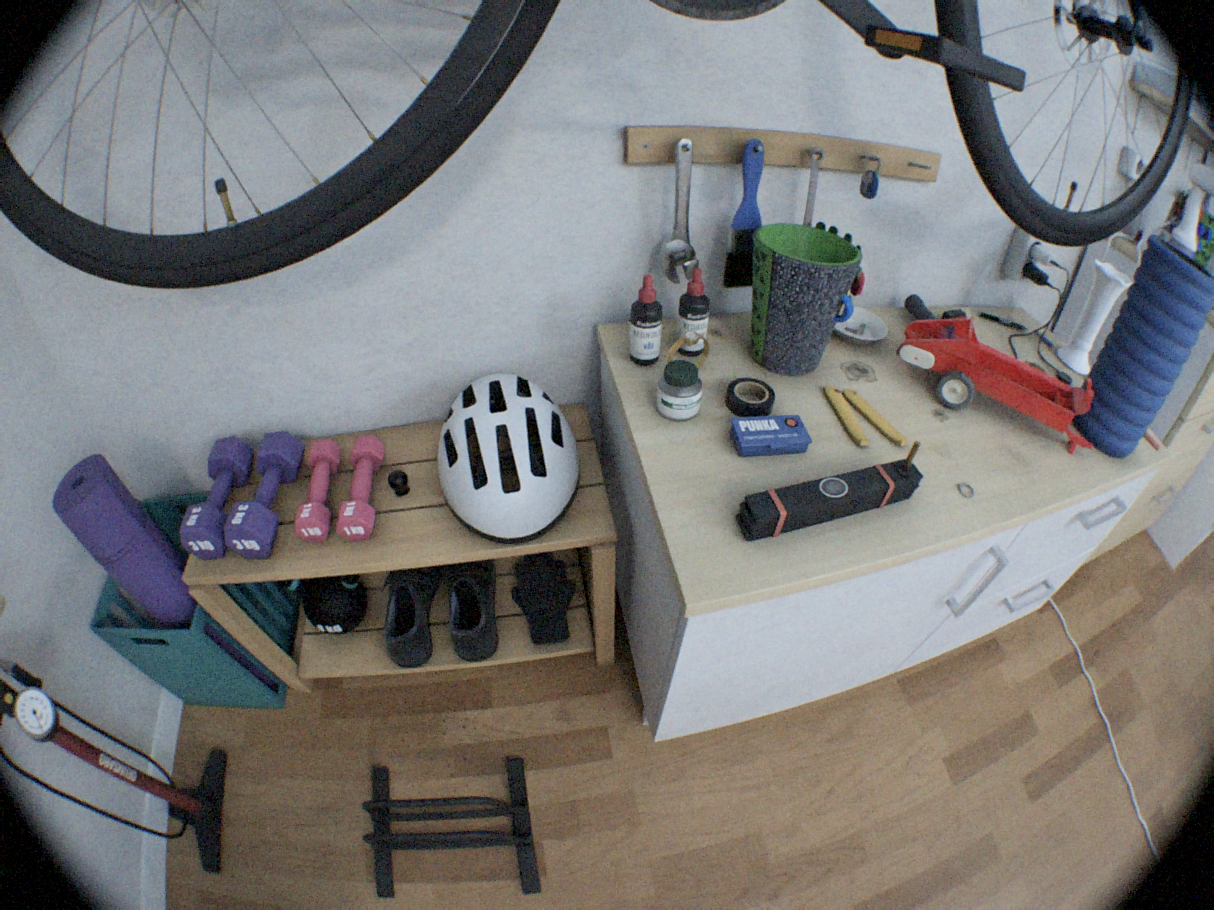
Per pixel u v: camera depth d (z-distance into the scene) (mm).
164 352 672
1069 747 728
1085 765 684
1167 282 398
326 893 616
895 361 729
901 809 726
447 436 709
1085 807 614
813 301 596
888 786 763
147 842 547
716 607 459
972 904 550
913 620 656
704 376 693
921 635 726
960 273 858
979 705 851
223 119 478
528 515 663
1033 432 611
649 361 705
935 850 651
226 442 732
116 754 581
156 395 718
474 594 1003
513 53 326
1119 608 949
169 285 378
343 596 888
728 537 501
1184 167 677
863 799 753
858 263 574
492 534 675
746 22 529
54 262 496
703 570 474
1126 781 616
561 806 781
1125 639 879
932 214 762
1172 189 729
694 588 460
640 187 677
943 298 896
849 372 705
